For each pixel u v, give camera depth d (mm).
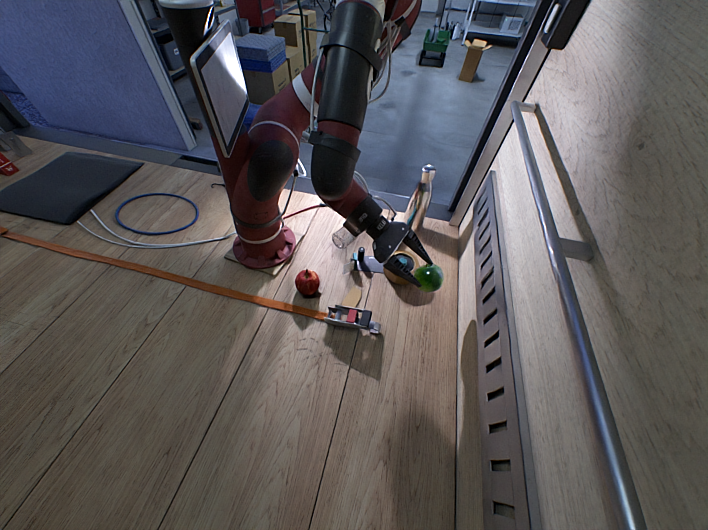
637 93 321
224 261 881
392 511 527
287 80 3400
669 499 202
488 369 530
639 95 317
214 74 468
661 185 265
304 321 763
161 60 2350
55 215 956
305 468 562
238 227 771
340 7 441
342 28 442
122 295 792
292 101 695
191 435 590
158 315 758
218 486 540
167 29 3408
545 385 362
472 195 904
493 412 449
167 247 908
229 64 542
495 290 549
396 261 651
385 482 553
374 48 462
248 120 2922
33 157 1190
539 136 543
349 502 532
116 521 504
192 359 688
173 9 413
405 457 580
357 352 715
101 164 1160
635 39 344
